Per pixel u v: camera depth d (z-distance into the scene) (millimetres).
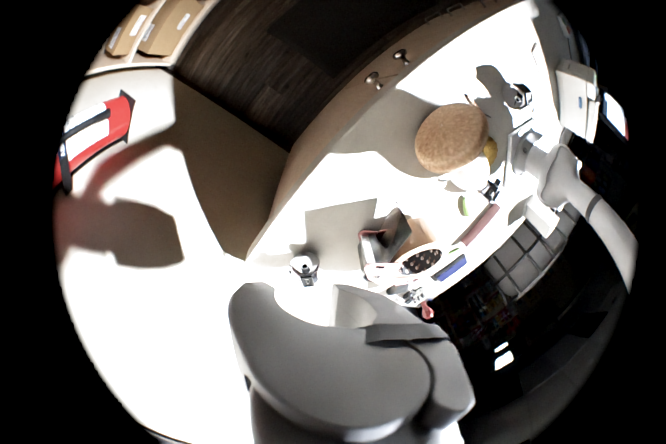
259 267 268
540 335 1413
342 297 104
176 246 198
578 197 78
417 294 453
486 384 1462
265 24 476
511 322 1508
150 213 174
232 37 464
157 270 144
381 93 155
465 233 335
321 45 639
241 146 586
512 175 242
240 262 297
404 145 185
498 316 1834
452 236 327
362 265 240
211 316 180
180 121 354
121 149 125
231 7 303
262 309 57
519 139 189
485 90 143
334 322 107
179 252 198
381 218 249
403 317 65
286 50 625
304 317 316
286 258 265
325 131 383
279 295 314
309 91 815
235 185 430
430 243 201
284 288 337
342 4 465
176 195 248
